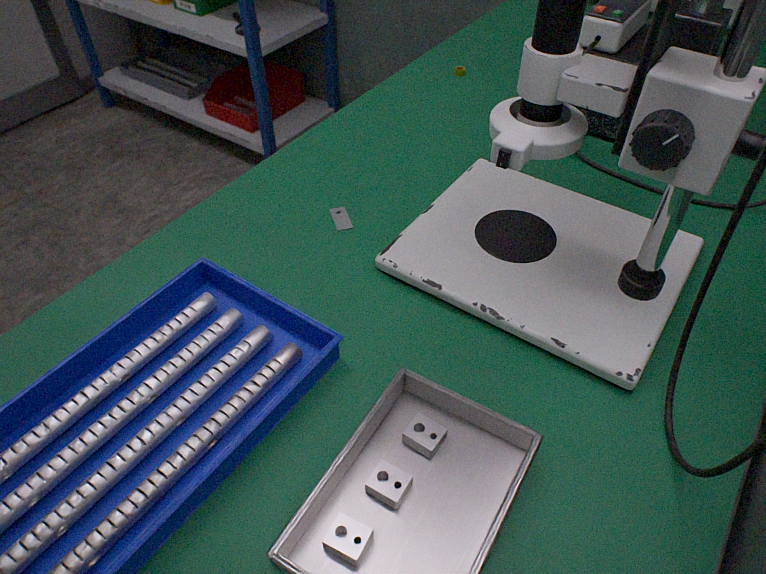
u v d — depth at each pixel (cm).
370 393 55.5
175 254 69.7
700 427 52.6
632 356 55.3
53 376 53.5
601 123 85.1
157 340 57.5
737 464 40.4
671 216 53.7
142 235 195.7
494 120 56.8
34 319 62.5
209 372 54.5
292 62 231.4
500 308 59.8
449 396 51.8
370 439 51.7
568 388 55.7
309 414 53.9
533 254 65.3
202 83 234.5
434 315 62.4
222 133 217.0
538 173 80.9
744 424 52.7
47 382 53.3
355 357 58.6
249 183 79.8
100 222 200.8
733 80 44.2
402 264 64.6
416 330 61.0
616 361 54.9
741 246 69.9
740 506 51.2
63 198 210.8
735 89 43.5
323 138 87.8
